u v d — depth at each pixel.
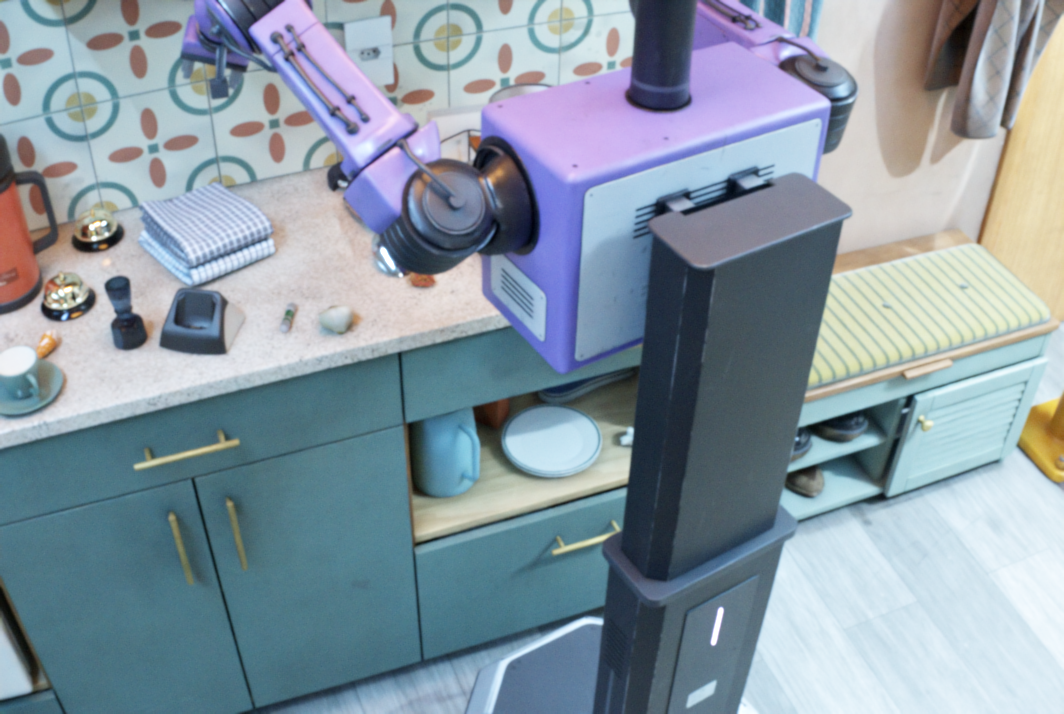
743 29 1.382
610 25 1.982
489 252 1.178
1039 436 2.728
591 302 1.185
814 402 2.267
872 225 2.564
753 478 1.337
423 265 1.153
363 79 1.113
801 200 1.151
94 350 1.599
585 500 2.063
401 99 1.928
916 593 2.413
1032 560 2.478
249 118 1.844
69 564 1.689
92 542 1.679
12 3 1.568
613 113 1.165
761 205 1.142
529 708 1.914
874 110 2.345
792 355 1.229
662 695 1.520
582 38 1.979
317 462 1.747
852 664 2.279
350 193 1.145
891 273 2.477
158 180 1.851
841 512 2.585
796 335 1.211
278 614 1.934
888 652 2.300
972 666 2.270
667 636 1.423
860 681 2.248
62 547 1.663
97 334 1.626
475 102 1.985
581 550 2.129
